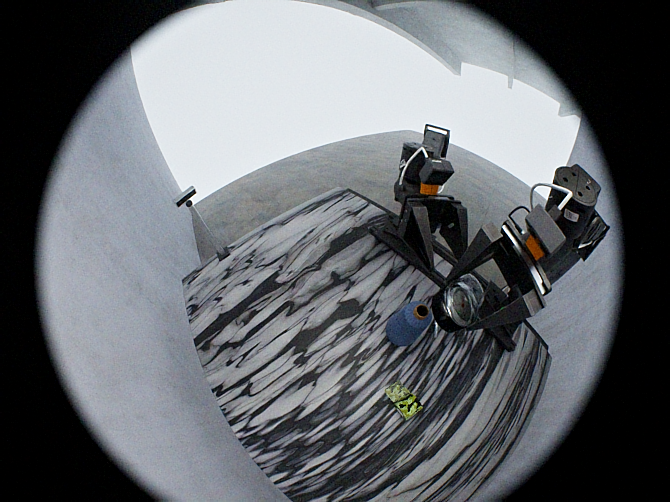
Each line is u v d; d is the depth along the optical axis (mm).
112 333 216
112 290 290
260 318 511
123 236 454
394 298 521
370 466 225
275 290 570
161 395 268
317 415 333
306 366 418
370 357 421
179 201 418
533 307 91
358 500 149
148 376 271
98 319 178
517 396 226
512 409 207
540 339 307
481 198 2158
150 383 259
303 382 390
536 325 732
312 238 705
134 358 258
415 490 141
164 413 224
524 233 130
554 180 60
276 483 189
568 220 56
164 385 312
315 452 264
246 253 686
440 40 1913
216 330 485
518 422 162
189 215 2274
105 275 272
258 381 391
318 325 489
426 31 1544
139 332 348
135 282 455
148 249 681
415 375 372
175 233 1288
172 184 1874
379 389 364
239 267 643
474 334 406
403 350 420
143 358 298
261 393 369
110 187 369
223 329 488
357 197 868
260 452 255
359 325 480
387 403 337
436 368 372
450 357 382
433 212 251
